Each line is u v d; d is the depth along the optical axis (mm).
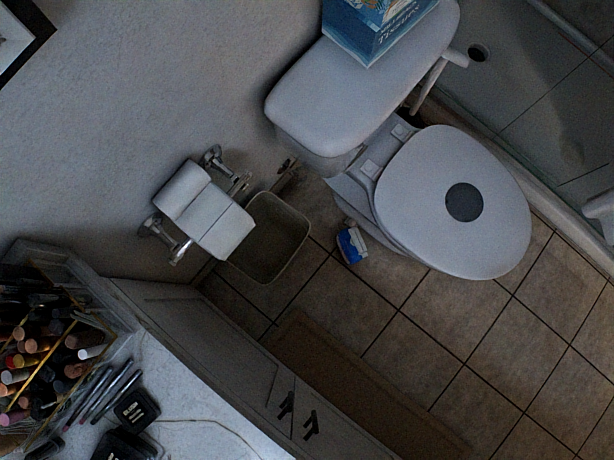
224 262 1453
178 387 521
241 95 720
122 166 555
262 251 1457
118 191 590
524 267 1469
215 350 890
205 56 541
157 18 412
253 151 986
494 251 1041
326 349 1389
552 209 1427
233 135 816
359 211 1329
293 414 854
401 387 1388
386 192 1063
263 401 810
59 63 343
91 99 414
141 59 438
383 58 761
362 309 1434
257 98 787
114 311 535
